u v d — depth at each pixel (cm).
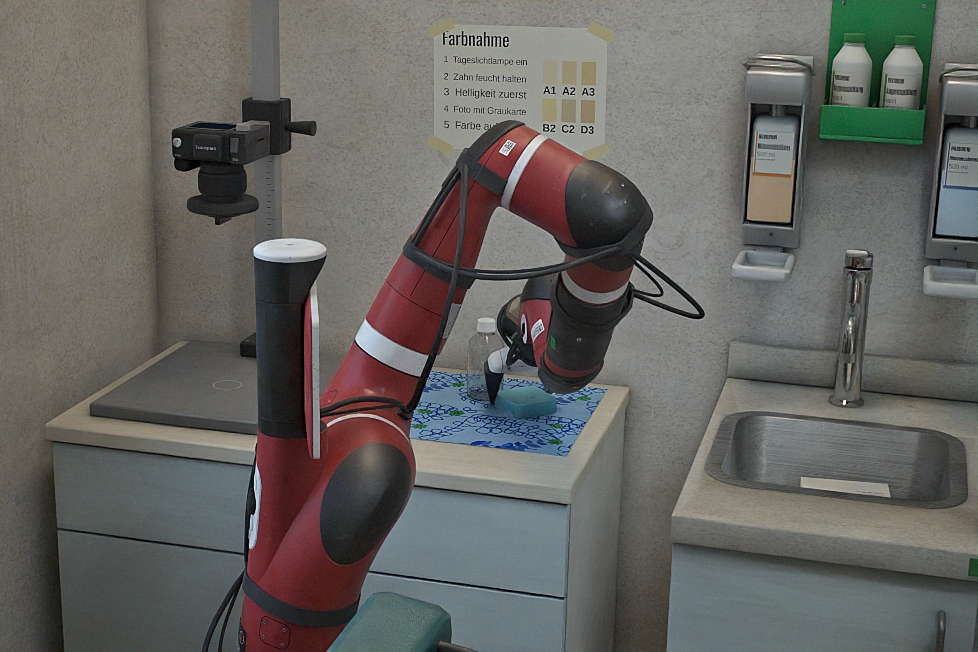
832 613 207.7
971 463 228.7
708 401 269.4
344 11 267.8
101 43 263.1
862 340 249.3
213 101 278.5
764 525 205.1
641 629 284.2
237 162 244.7
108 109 267.5
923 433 240.5
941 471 237.7
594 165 191.1
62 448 249.0
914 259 253.9
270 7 259.5
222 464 242.2
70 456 249.0
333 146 274.9
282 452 179.9
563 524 229.8
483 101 265.5
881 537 202.3
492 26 261.7
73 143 257.3
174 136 246.3
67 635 258.5
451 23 263.3
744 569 209.3
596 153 262.8
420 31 265.3
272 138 264.2
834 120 243.4
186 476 244.4
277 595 182.3
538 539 231.5
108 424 248.0
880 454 242.8
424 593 239.0
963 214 241.2
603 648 273.0
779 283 260.7
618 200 188.4
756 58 227.3
